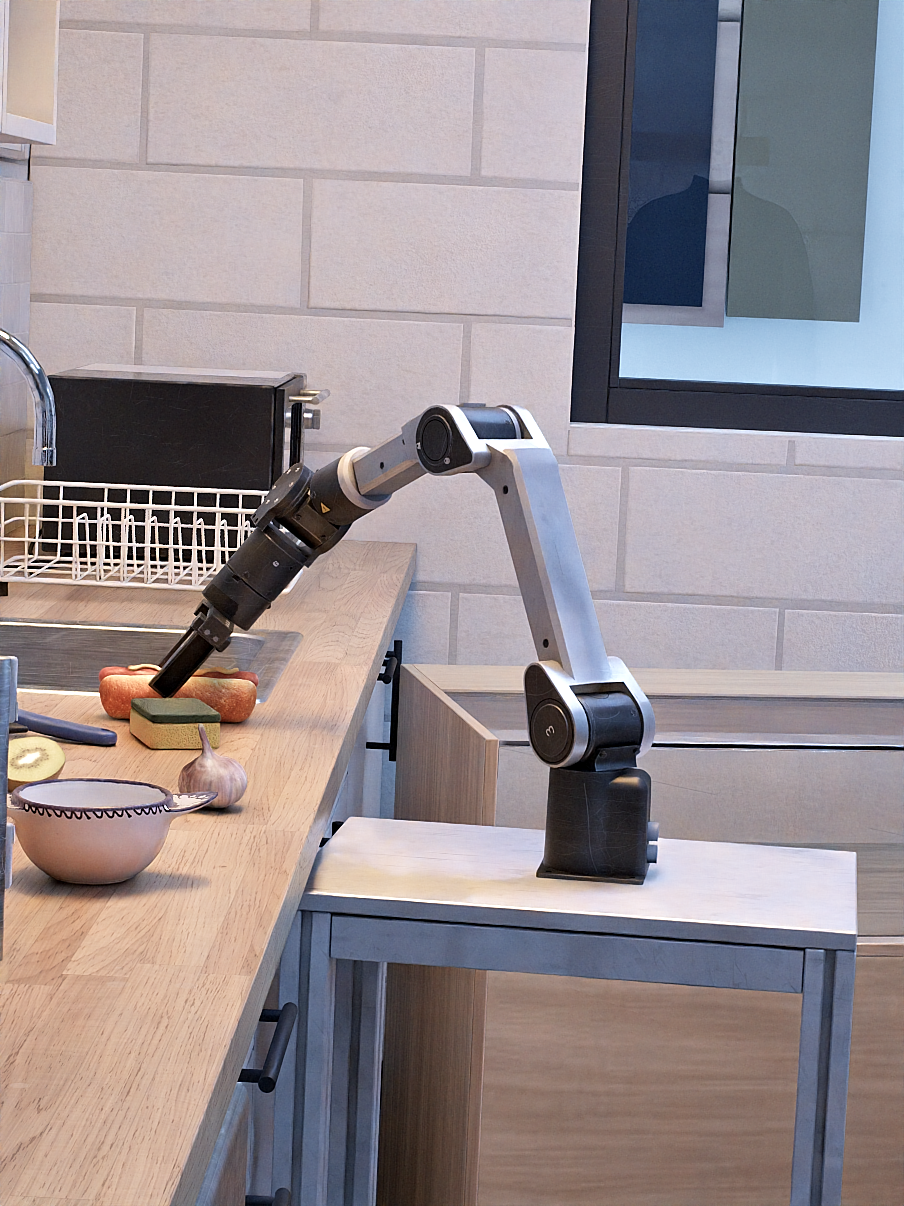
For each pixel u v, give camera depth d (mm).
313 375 4546
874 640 4572
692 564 4565
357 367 4543
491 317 4529
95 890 2054
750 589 4568
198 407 4024
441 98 4490
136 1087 1585
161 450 4032
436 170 4503
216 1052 1660
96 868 2050
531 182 4503
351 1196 2686
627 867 2456
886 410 4612
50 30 2675
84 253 4532
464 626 4586
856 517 4550
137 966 1847
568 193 4502
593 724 2441
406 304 4527
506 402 4542
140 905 2015
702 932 2321
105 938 1916
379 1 4475
